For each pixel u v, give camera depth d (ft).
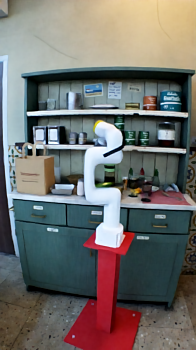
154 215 3.981
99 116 5.144
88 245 3.272
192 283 5.347
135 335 3.806
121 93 4.921
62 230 4.410
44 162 4.256
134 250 4.239
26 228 4.572
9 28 5.048
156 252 4.164
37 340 3.650
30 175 4.385
